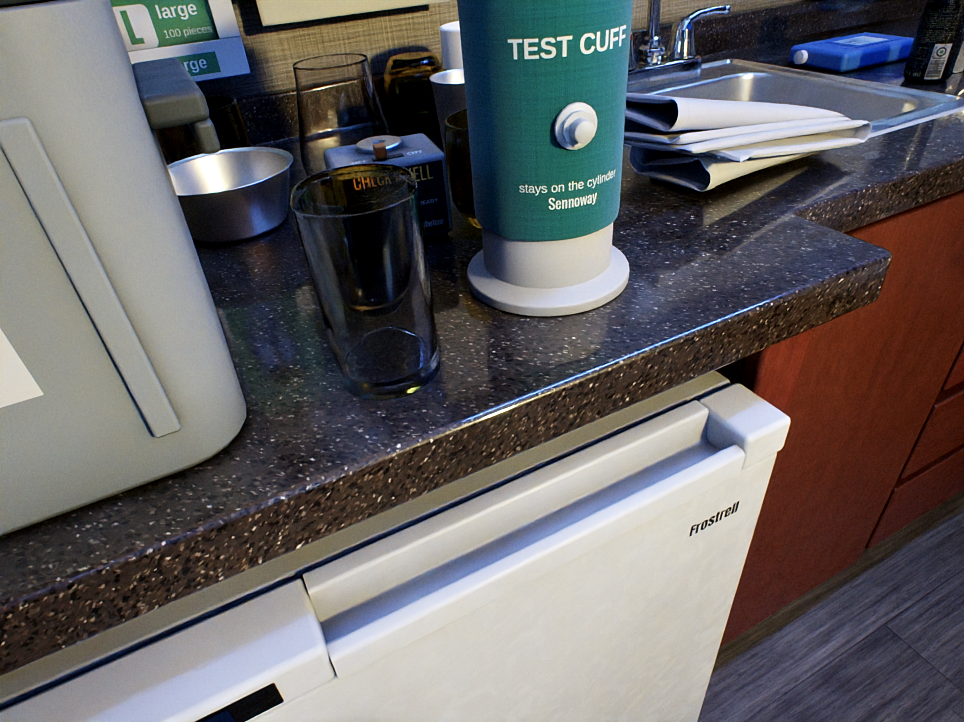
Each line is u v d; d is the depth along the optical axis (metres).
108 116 0.217
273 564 0.380
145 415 0.270
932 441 0.971
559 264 0.387
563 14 0.302
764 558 0.888
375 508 0.318
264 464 0.304
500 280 0.411
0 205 0.210
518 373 0.349
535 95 0.325
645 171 0.580
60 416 0.257
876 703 1.035
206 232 0.517
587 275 0.399
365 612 0.375
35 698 0.318
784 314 0.405
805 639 1.132
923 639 1.117
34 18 0.190
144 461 0.287
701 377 0.499
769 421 0.446
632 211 0.524
